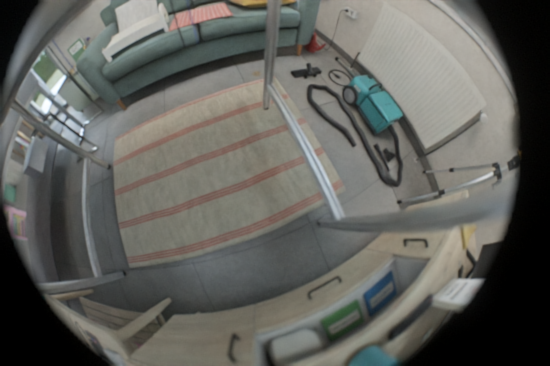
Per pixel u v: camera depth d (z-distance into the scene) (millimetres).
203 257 576
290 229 644
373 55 834
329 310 254
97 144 813
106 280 315
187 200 686
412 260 228
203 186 719
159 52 681
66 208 551
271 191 714
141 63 677
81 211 577
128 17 601
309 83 1041
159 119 885
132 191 683
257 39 912
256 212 669
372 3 640
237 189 718
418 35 422
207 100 944
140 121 894
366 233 611
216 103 933
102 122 903
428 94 532
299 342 170
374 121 795
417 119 673
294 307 312
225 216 659
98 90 627
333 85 1047
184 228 624
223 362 107
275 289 514
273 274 550
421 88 569
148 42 613
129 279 457
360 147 826
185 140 825
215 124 871
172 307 426
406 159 790
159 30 675
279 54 1198
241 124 871
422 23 386
